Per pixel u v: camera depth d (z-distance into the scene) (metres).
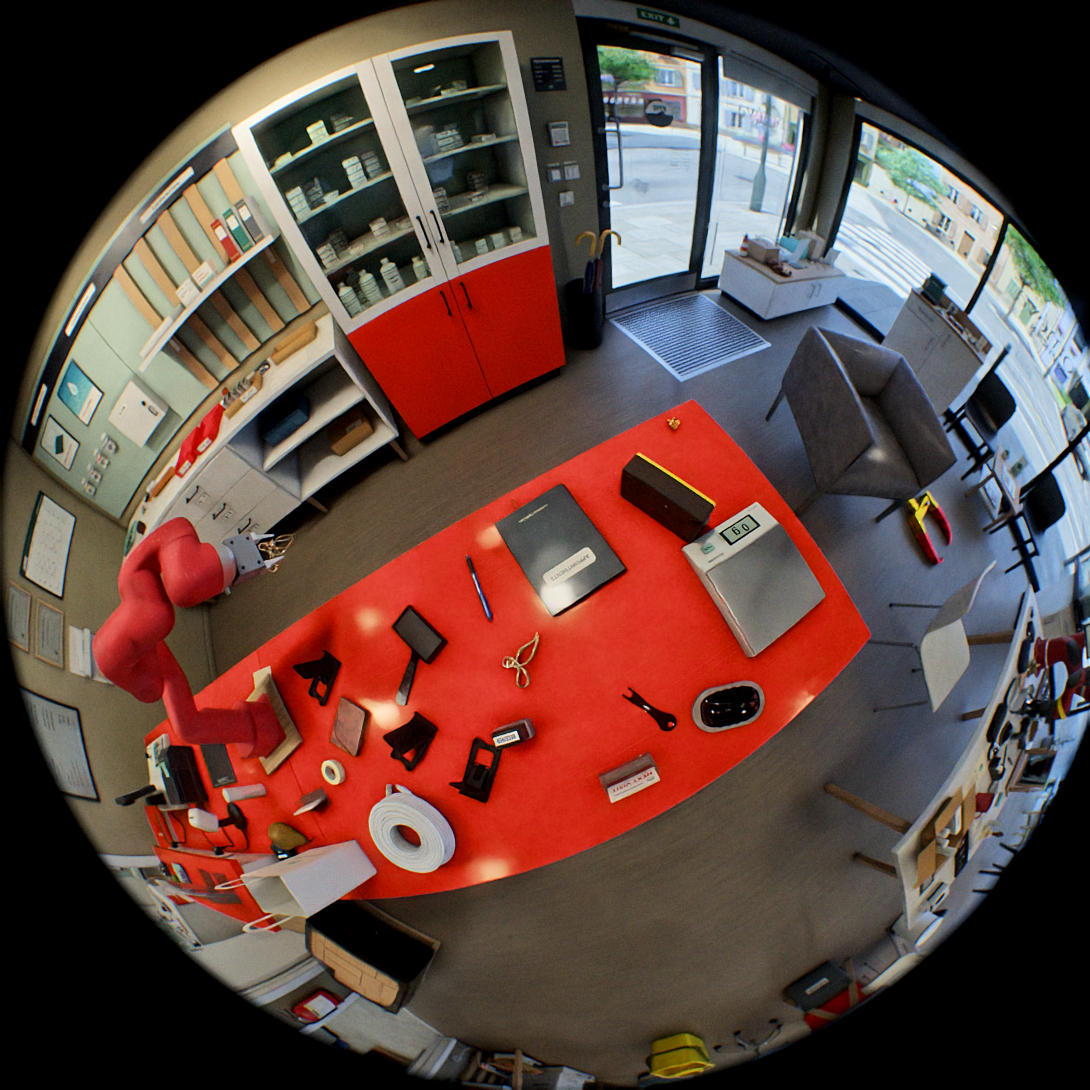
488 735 0.553
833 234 1.685
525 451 1.849
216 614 1.713
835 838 0.883
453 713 0.573
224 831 0.422
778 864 0.906
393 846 0.426
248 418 1.045
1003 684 0.411
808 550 0.607
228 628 1.660
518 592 0.646
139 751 0.553
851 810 0.929
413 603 0.659
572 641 0.603
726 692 0.522
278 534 1.872
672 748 0.512
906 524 1.430
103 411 0.532
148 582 0.227
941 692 0.717
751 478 0.680
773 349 2.009
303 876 0.278
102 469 0.685
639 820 0.466
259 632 1.627
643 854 1.061
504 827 0.482
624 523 0.674
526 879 1.052
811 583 0.543
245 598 1.728
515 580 0.655
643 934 0.847
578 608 0.623
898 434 1.113
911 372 0.991
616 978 0.698
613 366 2.031
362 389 1.326
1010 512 0.944
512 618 0.629
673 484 0.576
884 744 1.026
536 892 1.018
